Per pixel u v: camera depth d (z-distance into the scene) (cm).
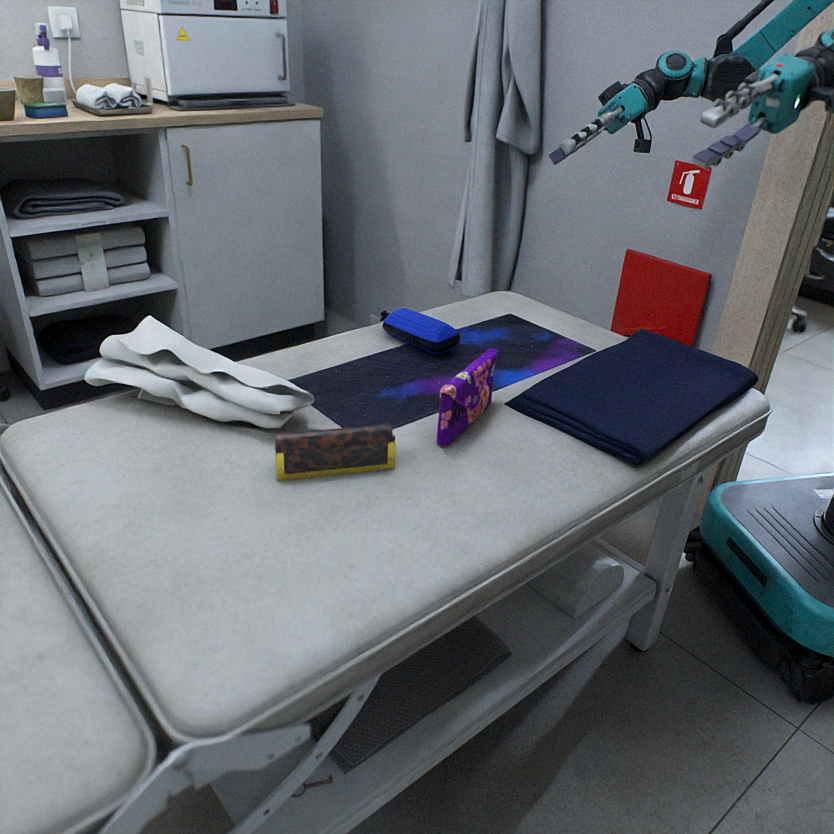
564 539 96.2
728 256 174.7
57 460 100.9
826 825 125.0
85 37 231.6
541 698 145.2
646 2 171.6
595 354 134.6
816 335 322.3
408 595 81.7
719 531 162.4
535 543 92.6
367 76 256.2
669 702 145.9
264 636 74.8
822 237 314.8
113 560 84.1
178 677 70.4
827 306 356.3
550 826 122.5
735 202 169.5
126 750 63.8
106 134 206.8
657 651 157.4
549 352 139.4
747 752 136.7
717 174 170.8
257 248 251.5
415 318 137.1
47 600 78.6
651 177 184.0
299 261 265.0
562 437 112.0
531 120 197.6
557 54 194.4
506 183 216.0
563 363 135.4
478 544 89.8
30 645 72.5
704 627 164.3
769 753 136.8
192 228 233.1
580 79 191.3
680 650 158.0
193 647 73.3
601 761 133.6
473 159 205.8
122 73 242.9
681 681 150.6
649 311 193.0
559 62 194.7
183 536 87.5
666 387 124.7
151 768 64.4
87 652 73.1
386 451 100.3
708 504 167.0
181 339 112.8
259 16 229.8
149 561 83.8
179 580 81.2
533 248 221.0
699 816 125.3
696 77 131.0
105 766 62.2
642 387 124.3
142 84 235.3
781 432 244.4
